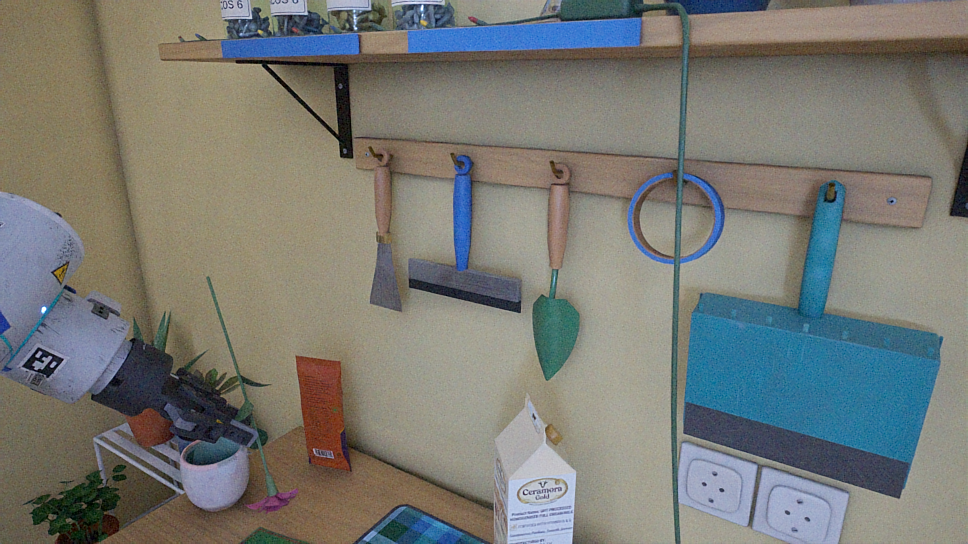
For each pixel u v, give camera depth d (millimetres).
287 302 1030
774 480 634
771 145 562
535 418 618
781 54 515
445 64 734
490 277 724
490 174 721
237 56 653
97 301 646
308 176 920
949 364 529
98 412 1254
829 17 357
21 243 493
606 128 644
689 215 620
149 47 1060
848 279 555
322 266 956
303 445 1016
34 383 578
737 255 604
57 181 1120
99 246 1202
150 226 1214
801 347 528
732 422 595
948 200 500
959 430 538
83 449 1241
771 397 562
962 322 516
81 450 1238
